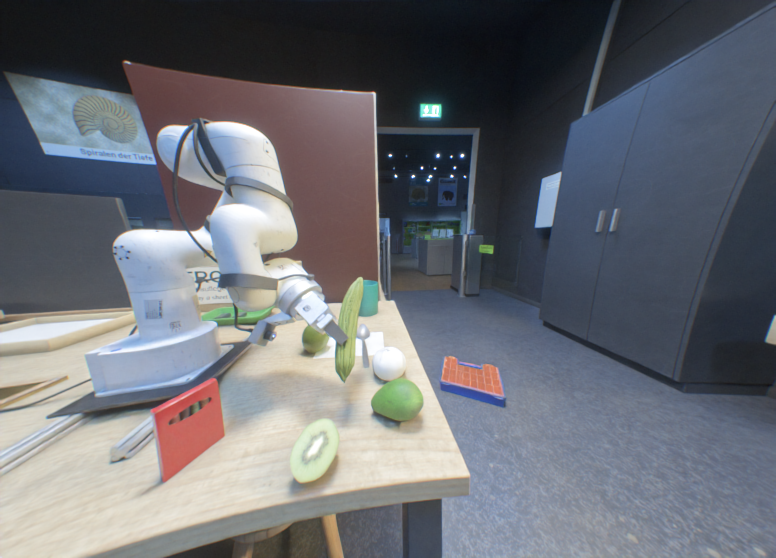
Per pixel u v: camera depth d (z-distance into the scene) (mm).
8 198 802
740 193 1162
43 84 2777
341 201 880
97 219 829
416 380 426
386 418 341
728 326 1308
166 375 404
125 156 2936
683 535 788
